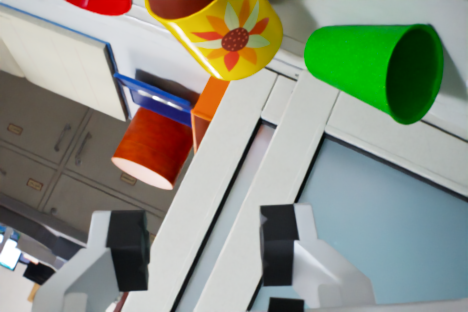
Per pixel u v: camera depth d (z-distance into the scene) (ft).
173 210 2.240
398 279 2.092
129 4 1.931
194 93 2.956
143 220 0.600
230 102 2.323
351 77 1.709
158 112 3.341
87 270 0.548
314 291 0.566
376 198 2.152
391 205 2.146
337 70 1.751
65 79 3.452
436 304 0.466
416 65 1.785
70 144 8.020
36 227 7.773
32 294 27.410
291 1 1.869
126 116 3.702
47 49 3.100
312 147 2.158
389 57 1.572
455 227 2.127
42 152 8.002
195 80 2.801
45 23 2.837
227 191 2.266
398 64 1.824
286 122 2.181
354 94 1.755
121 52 2.851
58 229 7.703
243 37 1.753
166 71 2.844
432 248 2.113
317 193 2.157
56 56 3.146
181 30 1.707
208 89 2.611
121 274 0.594
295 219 0.587
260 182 2.137
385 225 2.131
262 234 0.582
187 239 2.218
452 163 2.145
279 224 0.583
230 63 1.824
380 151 2.154
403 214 2.139
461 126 2.105
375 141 2.164
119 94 3.371
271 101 2.323
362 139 2.166
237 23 1.711
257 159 2.307
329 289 0.515
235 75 1.876
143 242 0.591
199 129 2.878
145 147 3.334
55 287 0.531
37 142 8.031
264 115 2.309
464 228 2.126
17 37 3.109
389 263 2.104
